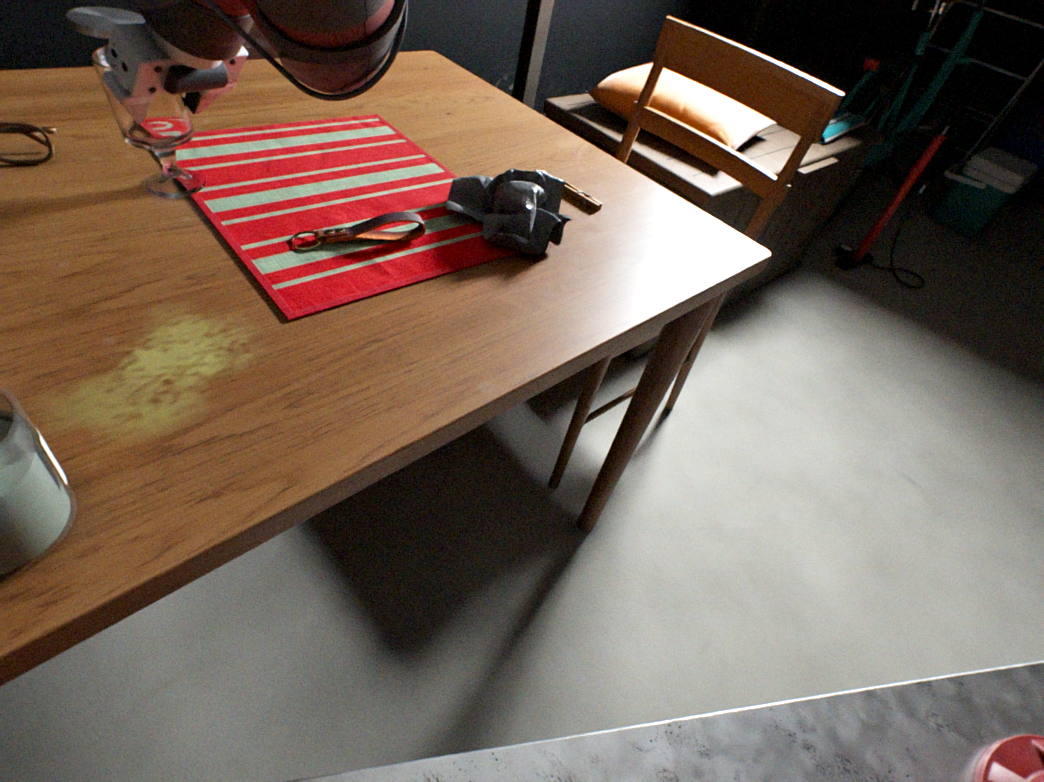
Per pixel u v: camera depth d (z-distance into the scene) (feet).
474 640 3.556
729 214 5.077
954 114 9.359
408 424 1.551
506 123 3.154
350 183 2.363
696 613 3.969
